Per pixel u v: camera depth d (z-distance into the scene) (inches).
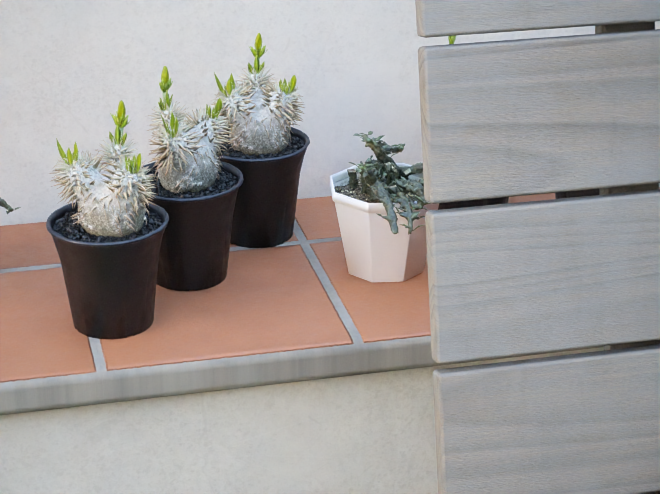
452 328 44.39
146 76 66.05
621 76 44.31
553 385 45.31
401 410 59.02
